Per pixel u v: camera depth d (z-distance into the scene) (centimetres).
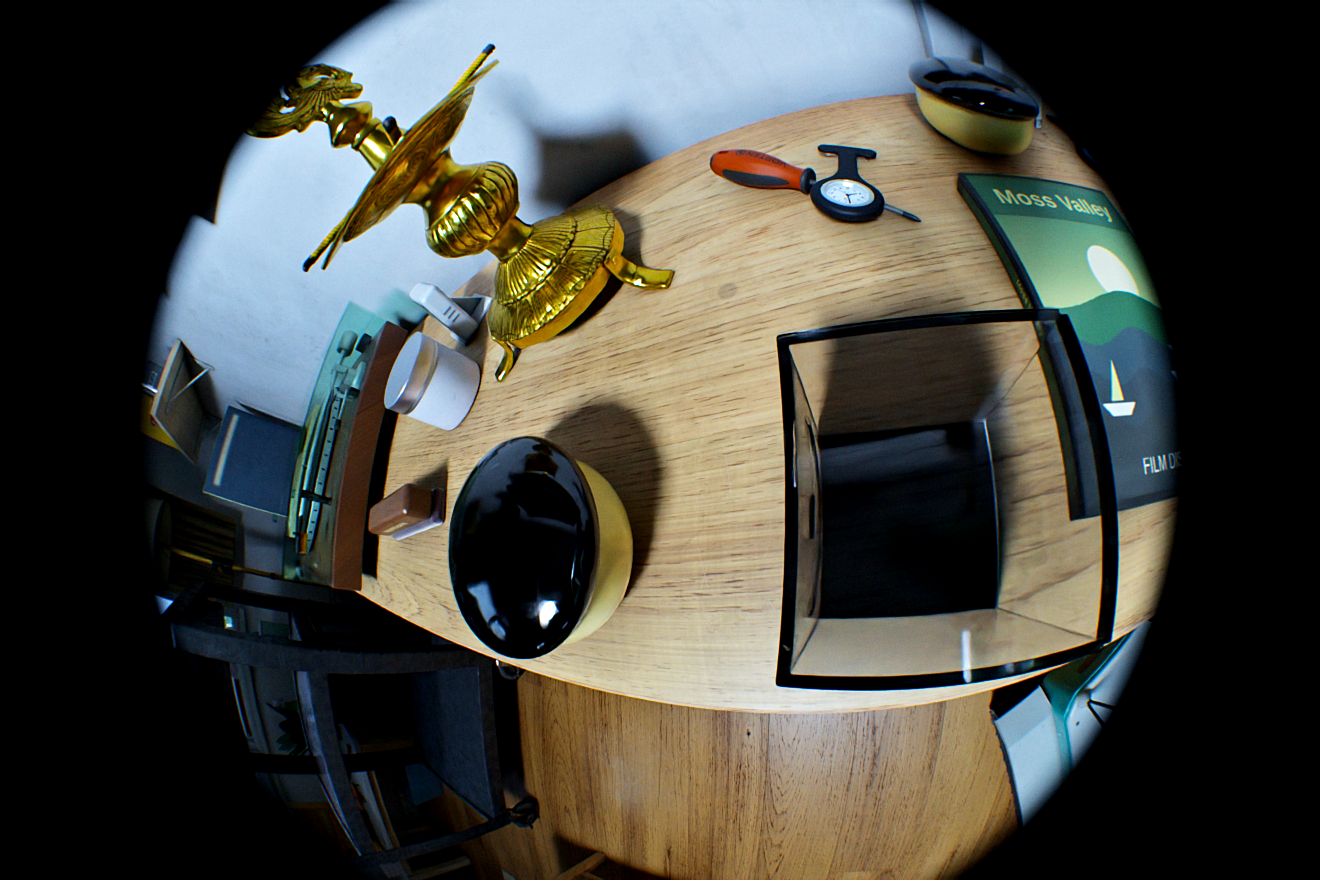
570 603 11.7
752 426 15.8
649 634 15.5
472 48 13.5
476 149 24.3
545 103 21.1
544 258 19.7
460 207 14.6
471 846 85.1
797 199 17.8
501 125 22.4
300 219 23.1
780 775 54.4
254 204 16.4
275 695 71.9
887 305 13.8
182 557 45.0
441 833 96.6
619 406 20.0
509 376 26.7
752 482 15.1
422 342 24.0
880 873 29.4
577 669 16.8
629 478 18.3
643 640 15.5
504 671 86.9
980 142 10.0
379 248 32.9
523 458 14.1
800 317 15.9
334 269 33.3
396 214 29.0
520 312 21.0
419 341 24.0
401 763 78.3
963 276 11.9
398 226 30.7
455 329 30.3
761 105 21.7
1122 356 5.5
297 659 38.1
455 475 27.3
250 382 52.1
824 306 15.4
